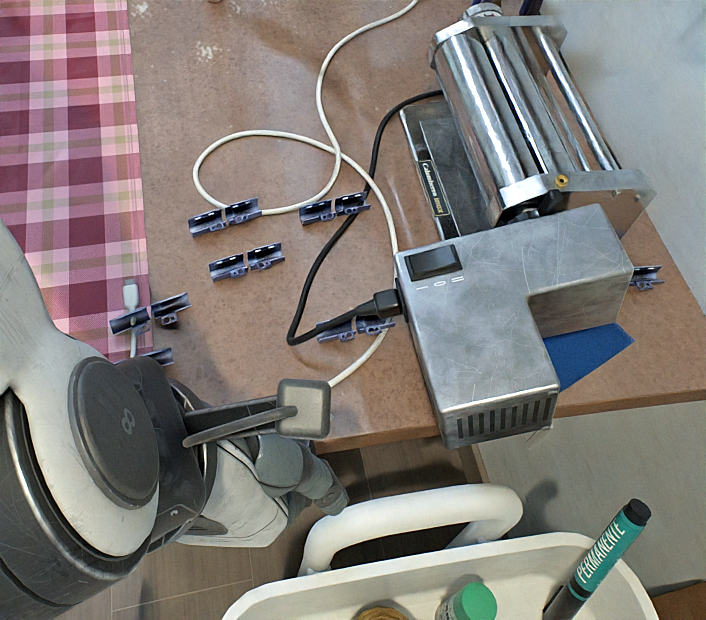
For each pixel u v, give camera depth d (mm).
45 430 207
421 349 501
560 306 530
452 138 728
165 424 277
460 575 586
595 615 602
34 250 647
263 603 540
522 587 613
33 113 733
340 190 703
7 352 208
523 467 1080
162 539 298
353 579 544
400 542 1223
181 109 749
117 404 232
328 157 724
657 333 638
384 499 507
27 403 208
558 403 598
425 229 683
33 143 712
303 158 722
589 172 566
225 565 1190
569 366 615
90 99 747
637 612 554
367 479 1272
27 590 205
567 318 550
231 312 625
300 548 1209
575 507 947
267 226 675
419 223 686
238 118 746
